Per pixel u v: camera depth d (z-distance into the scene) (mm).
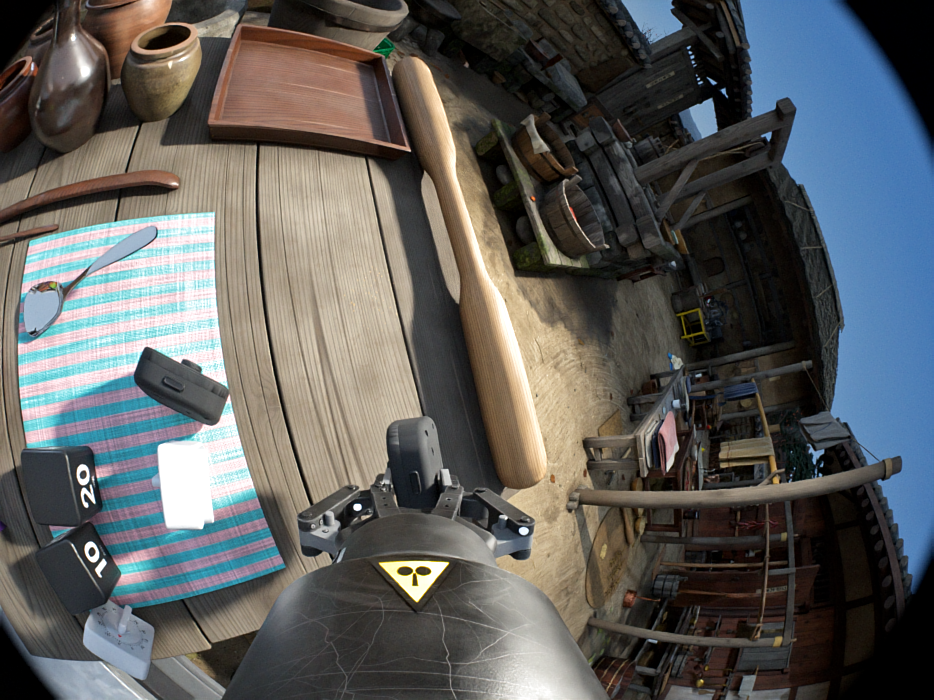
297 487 293
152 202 230
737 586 1868
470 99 1903
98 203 180
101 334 183
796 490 682
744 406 3861
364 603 51
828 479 561
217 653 452
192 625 167
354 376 366
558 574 1424
